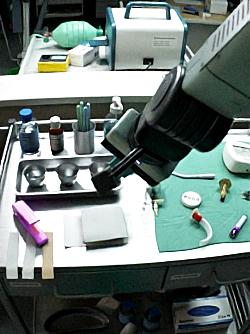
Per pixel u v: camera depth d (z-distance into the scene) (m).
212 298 1.265
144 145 0.392
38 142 0.981
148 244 0.774
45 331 1.193
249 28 0.226
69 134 1.079
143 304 1.313
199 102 0.320
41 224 0.801
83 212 0.810
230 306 1.307
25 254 0.731
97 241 0.753
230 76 0.266
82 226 0.778
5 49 3.898
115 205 0.836
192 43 3.153
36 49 1.538
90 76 1.174
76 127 0.995
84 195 0.864
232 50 0.246
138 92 1.100
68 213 0.833
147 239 0.785
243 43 0.236
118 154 0.465
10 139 1.056
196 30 3.065
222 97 0.288
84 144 0.974
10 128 1.007
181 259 0.745
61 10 4.739
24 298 1.560
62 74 1.180
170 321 1.256
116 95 1.082
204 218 0.838
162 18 1.289
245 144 1.013
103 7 4.534
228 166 0.970
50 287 0.769
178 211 0.853
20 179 0.905
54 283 0.758
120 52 1.293
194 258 0.748
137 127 0.398
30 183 0.866
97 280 0.764
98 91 1.093
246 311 1.376
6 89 1.090
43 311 1.260
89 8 5.015
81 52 1.378
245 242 0.784
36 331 1.189
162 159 0.410
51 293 0.789
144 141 0.387
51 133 0.979
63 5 4.837
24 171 0.877
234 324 1.241
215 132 0.330
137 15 1.288
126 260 0.738
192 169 0.977
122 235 0.766
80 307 1.247
